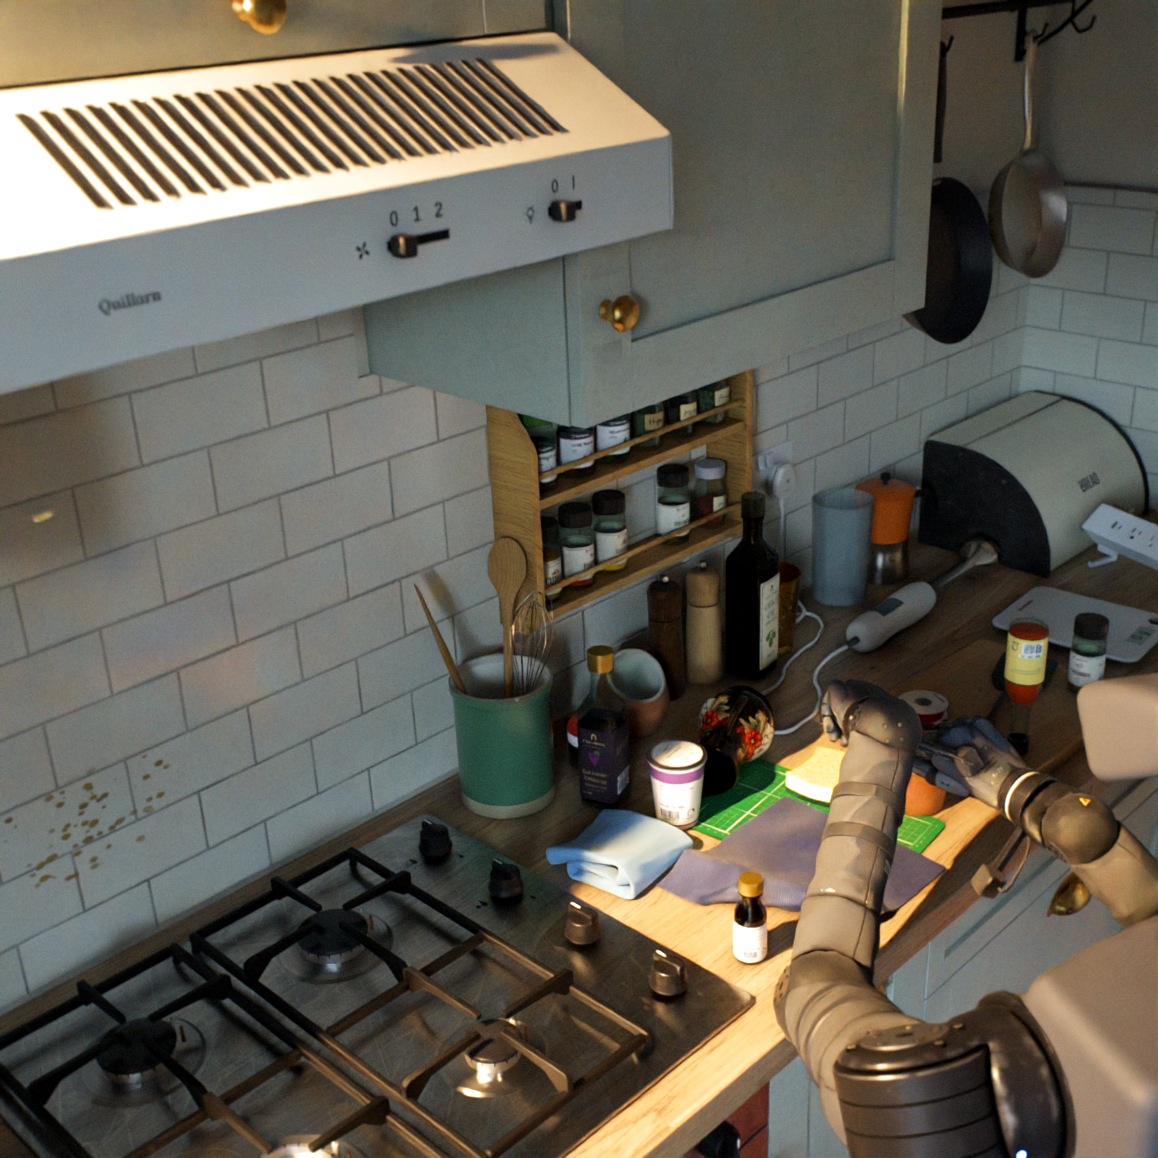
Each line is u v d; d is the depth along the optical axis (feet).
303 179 3.164
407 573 5.671
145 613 4.872
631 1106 4.374
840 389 7.483
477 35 3.900
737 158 4.831
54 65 3.113
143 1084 4.498
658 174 3.870
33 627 4.592
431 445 5.585
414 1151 4.220
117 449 4.638
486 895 5.327
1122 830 4.794
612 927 5.128
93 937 5.068
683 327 4.822
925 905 5.203
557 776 6.092
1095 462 8.103
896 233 5.576
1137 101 7.856
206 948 4.994
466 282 4.769
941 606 7.435
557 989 4.696
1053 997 3.236
